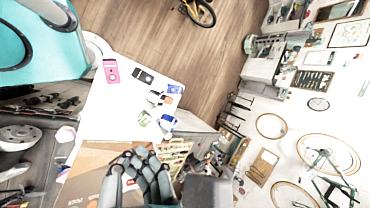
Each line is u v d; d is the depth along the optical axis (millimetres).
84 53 318
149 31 1141
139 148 127
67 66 291
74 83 781
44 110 321
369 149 1164
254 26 2526
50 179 358
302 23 2207
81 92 697
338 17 1738
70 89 657
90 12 791
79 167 170
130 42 1064
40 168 330
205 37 1664
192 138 888
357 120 1305
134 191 192
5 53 187
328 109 1566
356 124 1302
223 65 2195
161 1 1100
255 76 2384
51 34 249
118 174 90
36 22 226
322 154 1288
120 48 1025
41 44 243
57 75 282
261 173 1941
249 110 2399
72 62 296
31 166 313
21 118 271
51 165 349
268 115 2278
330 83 1619
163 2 1116
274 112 2200
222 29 1841
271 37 1880
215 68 2063
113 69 212
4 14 193
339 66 1592
